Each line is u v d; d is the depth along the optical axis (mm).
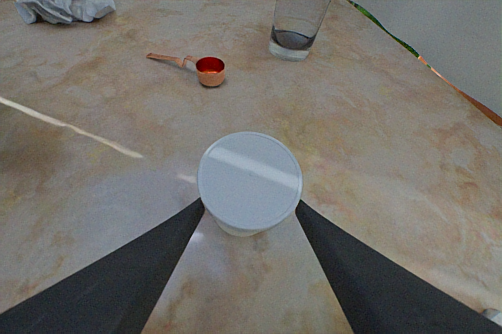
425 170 240
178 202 196
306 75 318
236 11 413
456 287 175
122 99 260
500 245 199
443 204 218
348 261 70
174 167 215
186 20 378
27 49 298
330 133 259
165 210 191
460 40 316
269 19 407
